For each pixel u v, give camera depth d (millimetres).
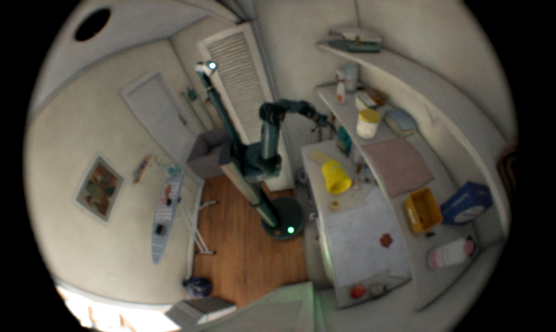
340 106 905
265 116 577
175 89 2165
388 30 485
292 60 981
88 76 514
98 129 764
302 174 2057
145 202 1278
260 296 1254
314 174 1166
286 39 852
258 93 1051
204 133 2398
